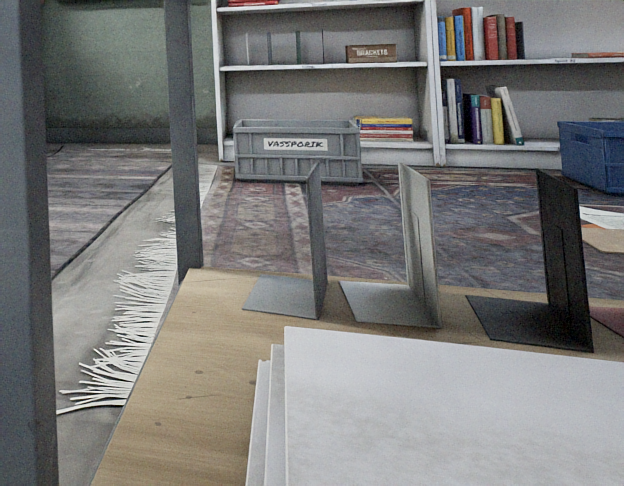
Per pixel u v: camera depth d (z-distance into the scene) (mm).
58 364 995
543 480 366
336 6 2741
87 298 1257
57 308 1212
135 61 3522
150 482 442
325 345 524
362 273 1357
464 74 2783
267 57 3008
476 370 484
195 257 865
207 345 637
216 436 491
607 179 2031
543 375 477
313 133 2275
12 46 325
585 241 1558
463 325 677
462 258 1447
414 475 369
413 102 2837
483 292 766
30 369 322
